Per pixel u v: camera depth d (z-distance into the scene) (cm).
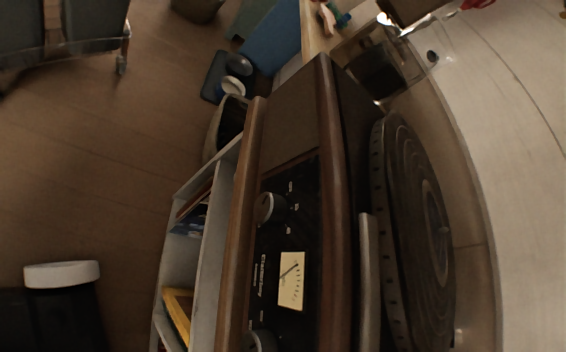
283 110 20.3
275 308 12.4
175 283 56.4
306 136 15.9
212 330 27.2
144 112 72.5
